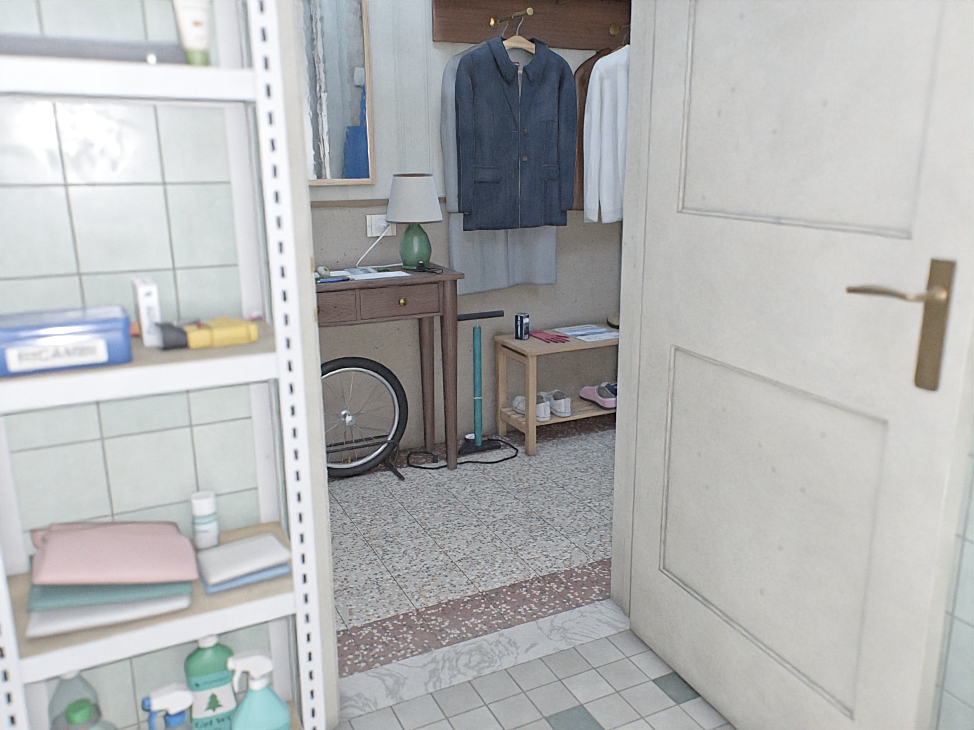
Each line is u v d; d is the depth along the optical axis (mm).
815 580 1568
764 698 1728
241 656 1474
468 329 3520
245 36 1446
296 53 1493
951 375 1249
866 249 1362
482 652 2109
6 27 1294
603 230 3716
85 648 1273
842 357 1433
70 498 1491
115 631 1300
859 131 1364
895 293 1248
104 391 1199
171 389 1240
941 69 1212
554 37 3370
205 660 1594
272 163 1229
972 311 1208
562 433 3698
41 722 1561
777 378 1582
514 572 2499
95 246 1415
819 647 1580
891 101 1304
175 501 1577
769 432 1635
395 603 2335
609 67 3239
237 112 1467
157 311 1335
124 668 1608
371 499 3017
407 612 2290
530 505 2962
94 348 1205
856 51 1354
